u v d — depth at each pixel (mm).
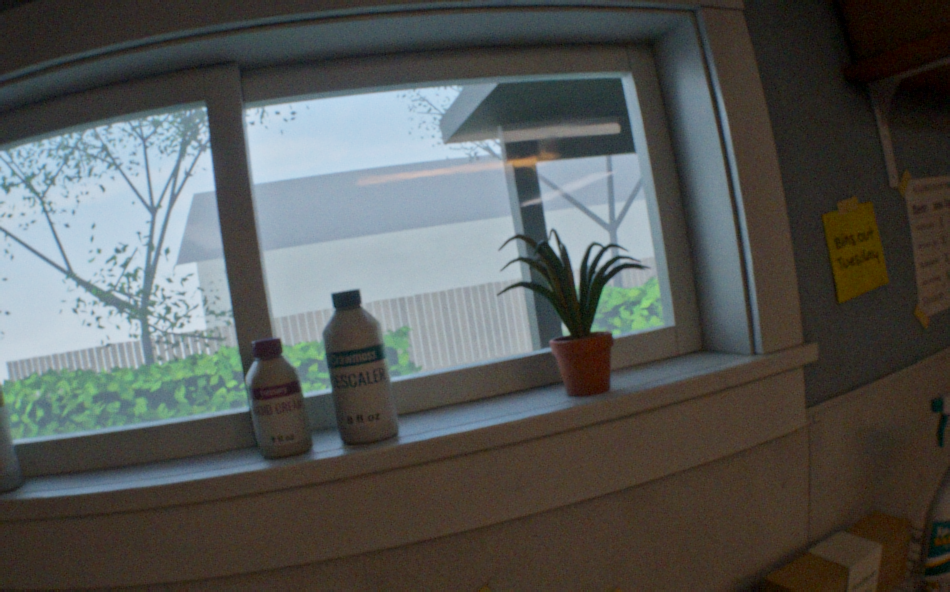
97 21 529
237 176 647
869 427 758
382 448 583
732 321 736
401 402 717
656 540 677
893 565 625
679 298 797
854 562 598
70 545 526
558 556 649
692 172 767
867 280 756
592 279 674
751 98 693
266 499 573
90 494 520
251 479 555
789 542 725
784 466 719
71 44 523
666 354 793
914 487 793
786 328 700
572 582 653
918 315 787
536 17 667
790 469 722
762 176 694
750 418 692
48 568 518
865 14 696
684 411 671
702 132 729
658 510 677
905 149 788
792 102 730
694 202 775
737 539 704
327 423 699
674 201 797
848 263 746
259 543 570
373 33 649
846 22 741
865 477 759
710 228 751
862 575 599
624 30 737
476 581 629
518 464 628
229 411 657
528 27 696
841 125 752
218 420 642
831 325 741
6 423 546
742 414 690
